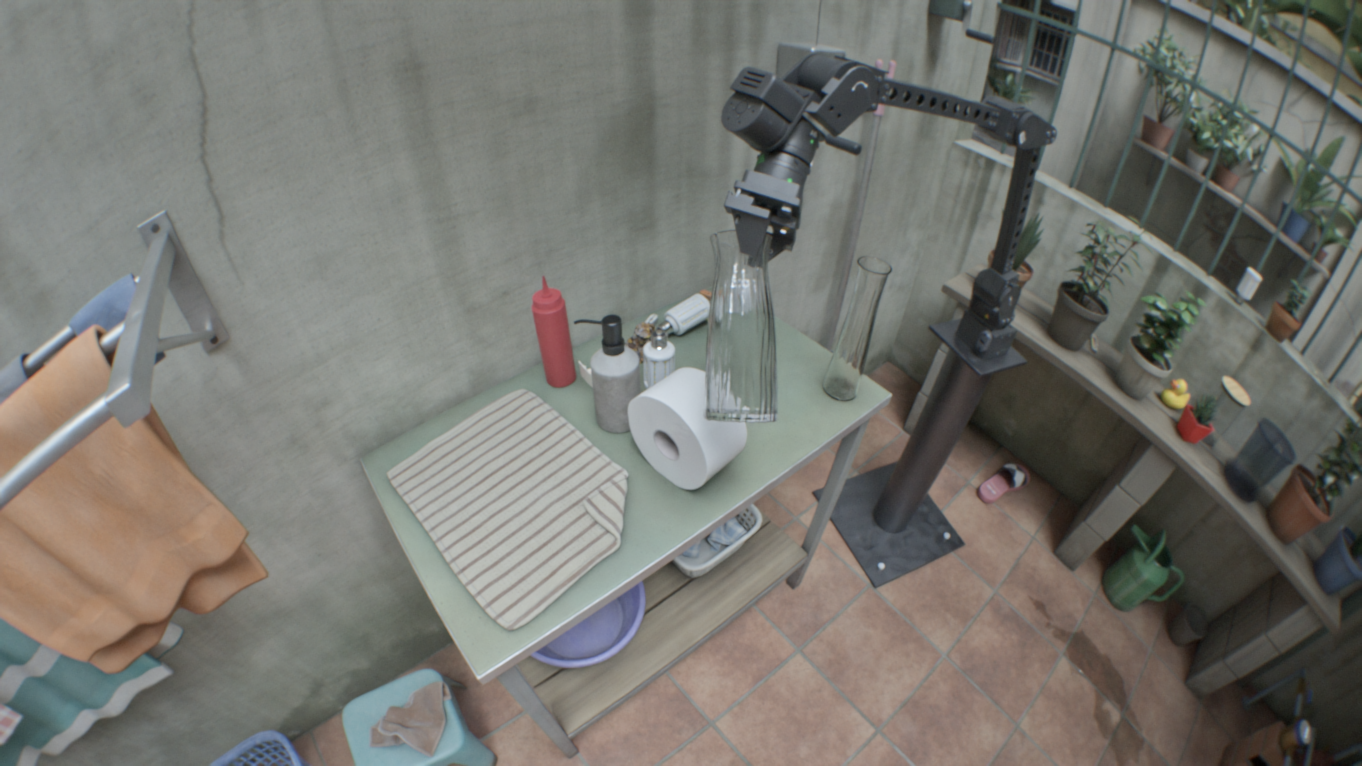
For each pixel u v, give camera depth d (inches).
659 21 24.73
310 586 36.50
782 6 27.85
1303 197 36.07
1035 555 58.59
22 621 12.28
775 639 53.99
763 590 49.02
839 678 51.00
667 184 34.26
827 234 49.50
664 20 24.83
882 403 35.10
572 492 30.18
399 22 17.36
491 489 30.40
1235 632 39.58
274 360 24.89
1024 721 46.03
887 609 55.46
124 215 14.61
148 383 10.53
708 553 51.29
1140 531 48.85
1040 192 46.76
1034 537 60.31
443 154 23.81
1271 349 30.51
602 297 37.86
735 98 17.98
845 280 53.66
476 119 23.50
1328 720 29.51
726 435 27.30
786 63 30.76
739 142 35.15
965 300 52.95
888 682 50.35
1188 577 49.75
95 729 26.78
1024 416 64.92
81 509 13.27
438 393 34.16
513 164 26.72
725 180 37.06
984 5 37.38
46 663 17.31
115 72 10.23
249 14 12.75
